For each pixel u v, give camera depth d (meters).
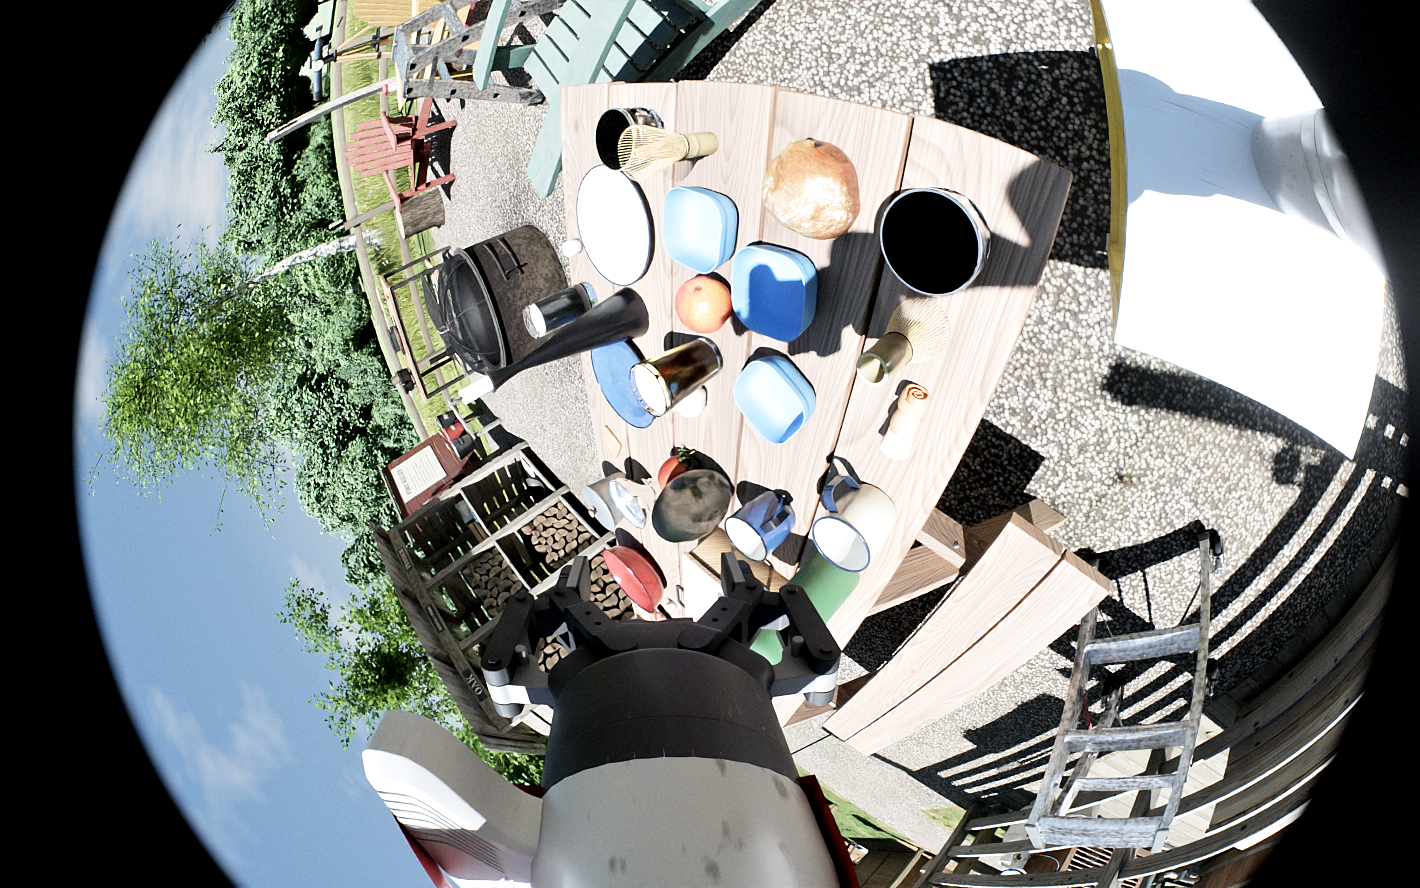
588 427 3.199
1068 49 0.518
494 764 10.881
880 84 0.886
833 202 0.379
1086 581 0.711
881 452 0.546
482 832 0.063
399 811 0.057
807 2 0.834
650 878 0.054
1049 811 0.704
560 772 0.086
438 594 4.062
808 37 0.910
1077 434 1.003
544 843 0.066
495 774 0.079
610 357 0.880
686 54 0.962
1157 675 0.999
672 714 0.099
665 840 0.063
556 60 1.034
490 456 5.251
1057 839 0.640
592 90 0.541
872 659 2.205
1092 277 0.796
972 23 0.629
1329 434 0.132
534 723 2.921
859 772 3.268
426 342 5.284
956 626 1.034
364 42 2.114
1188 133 0.167
